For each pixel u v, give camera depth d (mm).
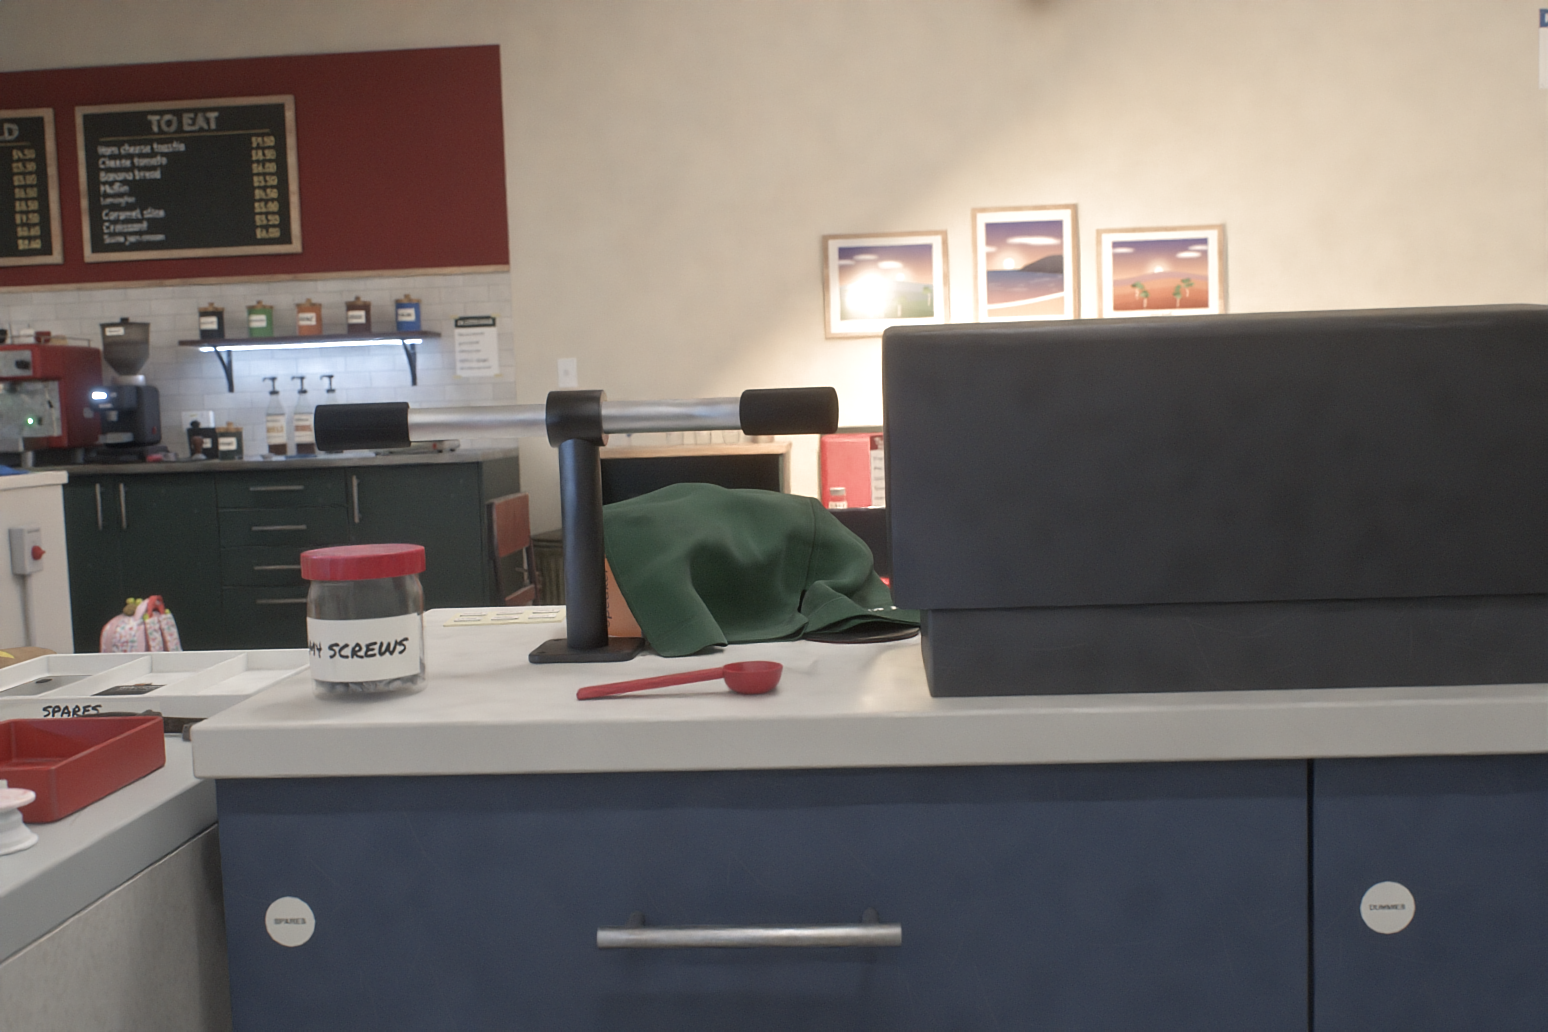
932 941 828
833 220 5979
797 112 5953
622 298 6057
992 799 819
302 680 961
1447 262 5845
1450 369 800
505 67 6010
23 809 786
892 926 795
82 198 6120
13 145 6120
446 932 845
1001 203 5933
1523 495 803
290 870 848
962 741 803
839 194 5969
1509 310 803
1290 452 809
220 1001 894
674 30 5957
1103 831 817
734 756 811
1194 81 5849
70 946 730
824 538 1156
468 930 844
